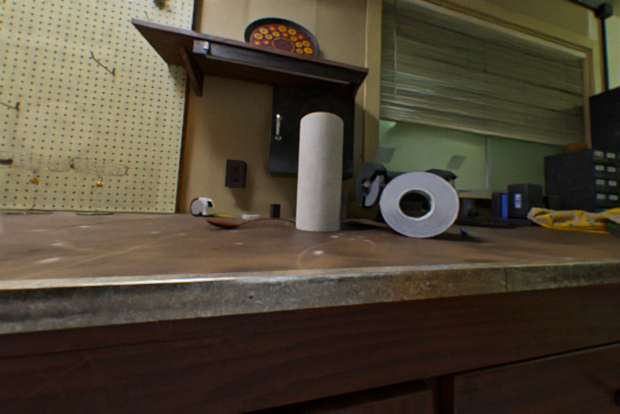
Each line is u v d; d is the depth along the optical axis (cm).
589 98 111.6
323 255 17.8
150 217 46.8
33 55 55.4
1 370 9.3
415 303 14.4
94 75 58.5
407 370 14.1
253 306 11.5
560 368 17.6
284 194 72.0
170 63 62.9
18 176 53.3
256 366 11.9
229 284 11.4
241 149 69.4
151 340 10.6
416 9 93.1
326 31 79.5
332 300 12.6
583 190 83.3
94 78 58.4
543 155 120.2
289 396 12.2
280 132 60.6
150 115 61.2
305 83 70.5
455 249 22.9
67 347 9.8
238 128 69.6
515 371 16.4
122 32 60.7
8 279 10.4
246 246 20.2
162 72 62.7
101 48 59.3
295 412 12.7
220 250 18.2
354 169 79.0
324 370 12.8
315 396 12.6
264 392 11.9
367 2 83.0
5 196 52.5
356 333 13.4
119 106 59.5
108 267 12.7
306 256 17.3
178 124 62.9
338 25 80.9
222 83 69.2
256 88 71.8
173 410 10.8
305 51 72.8
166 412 10.7
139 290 10.3
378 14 83.5
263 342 12.0
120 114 59.4
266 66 57.7
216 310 11.1
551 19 112.1
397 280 13.8
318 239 25.9
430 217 30.1
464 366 15.3
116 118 59.1
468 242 28.3
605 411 18.6
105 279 10.6
